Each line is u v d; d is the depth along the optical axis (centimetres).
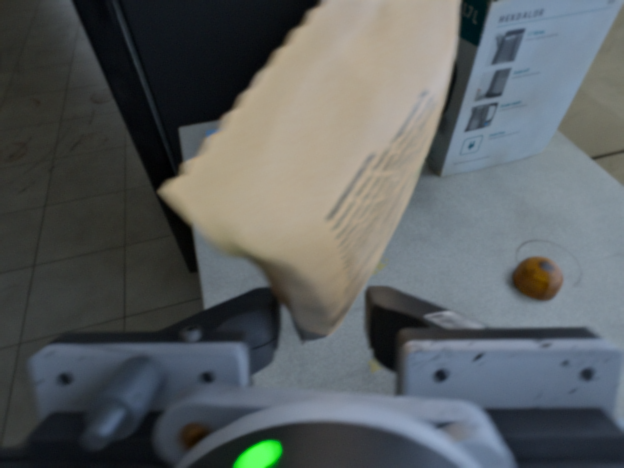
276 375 44.1
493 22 46.1
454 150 60.0
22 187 181.6
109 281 148.4
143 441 7.6
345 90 6.6
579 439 7.5
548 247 55.1
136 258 155.1
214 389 6.6
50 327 136.6
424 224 58.0
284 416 5.5
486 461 6.0
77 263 153.9
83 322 137.7
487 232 56.9
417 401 6.7
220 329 11.8
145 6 76.0
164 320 137.9
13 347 132.1
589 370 8.1
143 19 77.4
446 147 59.9
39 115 218.3
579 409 8.2
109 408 6.9
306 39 5.3
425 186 63.1
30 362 8.1
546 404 8.2
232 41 85.2
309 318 12.7
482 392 8.2
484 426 6.3
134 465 7.7
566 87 57.9
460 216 59.0
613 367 8.0
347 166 7.0
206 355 8.1
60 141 203.2
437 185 63.3
